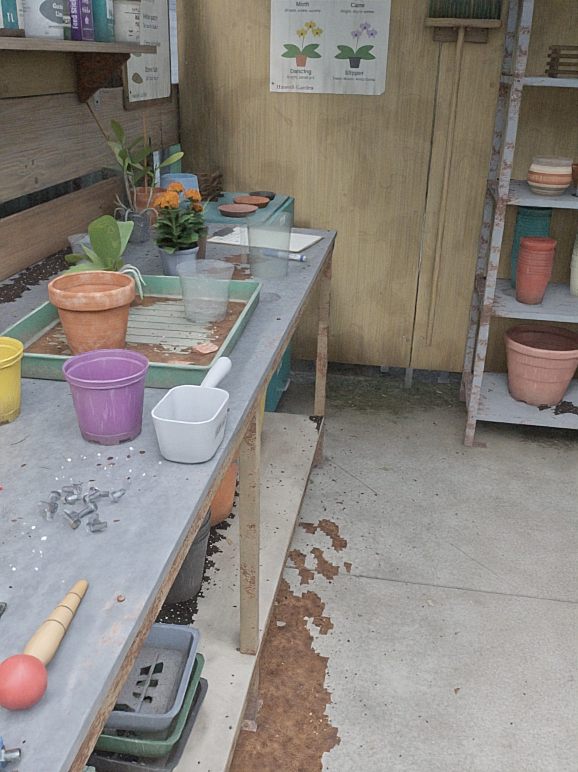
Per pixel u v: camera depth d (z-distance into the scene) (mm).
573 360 2767
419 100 2848
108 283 1361
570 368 2789
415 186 2982
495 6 2616
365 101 2883
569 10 2638
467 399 2922
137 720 1229
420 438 2907
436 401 3227
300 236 2264
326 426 2983
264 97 2940
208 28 2870
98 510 891
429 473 2662
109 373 1092
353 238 3111
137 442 1050
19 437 1055
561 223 2944
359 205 3051
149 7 2576
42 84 1919
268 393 2777
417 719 1660
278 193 3087
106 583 768
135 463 996
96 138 2278
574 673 1795
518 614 1987
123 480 955
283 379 3055
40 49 1499
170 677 1357
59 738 591
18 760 560
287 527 1994
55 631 669
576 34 2666
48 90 1953
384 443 2863
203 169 3099
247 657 1556
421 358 3277
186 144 3068
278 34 2834
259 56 2881
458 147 2894
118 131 1965
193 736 1370
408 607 2004
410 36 2762
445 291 3137
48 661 645
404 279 3146
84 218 2185
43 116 1941
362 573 2134
